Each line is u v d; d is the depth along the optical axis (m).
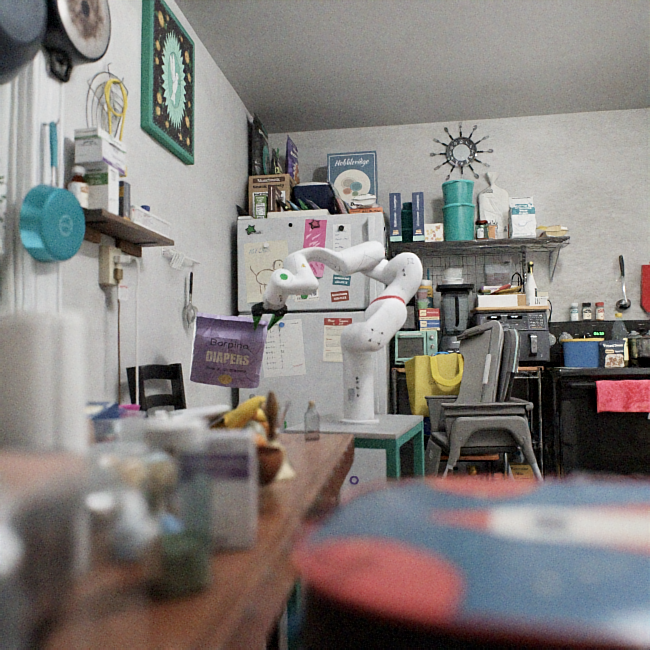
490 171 3.436
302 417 2.755
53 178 1.351
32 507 0.308
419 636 0.280
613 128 3.333
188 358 2.313
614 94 3.116
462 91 3.079
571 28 2.448
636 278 3.283
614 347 2.783
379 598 0.295
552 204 3.373
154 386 1.997
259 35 2.484
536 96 3.144
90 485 0.404
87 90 1.600
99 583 0.556
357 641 0.301
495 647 0.265
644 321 3.195
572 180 3.359
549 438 2.935
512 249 3.223
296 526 0.745
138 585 0.551
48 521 0.327
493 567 0.327
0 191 1.329
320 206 3.054
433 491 0.509
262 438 1.223
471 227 3.191
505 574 0.314
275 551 0.643
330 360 2.739
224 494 0.656
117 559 0.612
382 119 3.446
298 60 2.708
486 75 2.890
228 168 2.889
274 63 2.733
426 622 0.275
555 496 0.481
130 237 1.732
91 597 0.526
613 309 3.297
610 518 0.408
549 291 3.357
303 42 2.547
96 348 1.628
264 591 0.577
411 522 0.414
